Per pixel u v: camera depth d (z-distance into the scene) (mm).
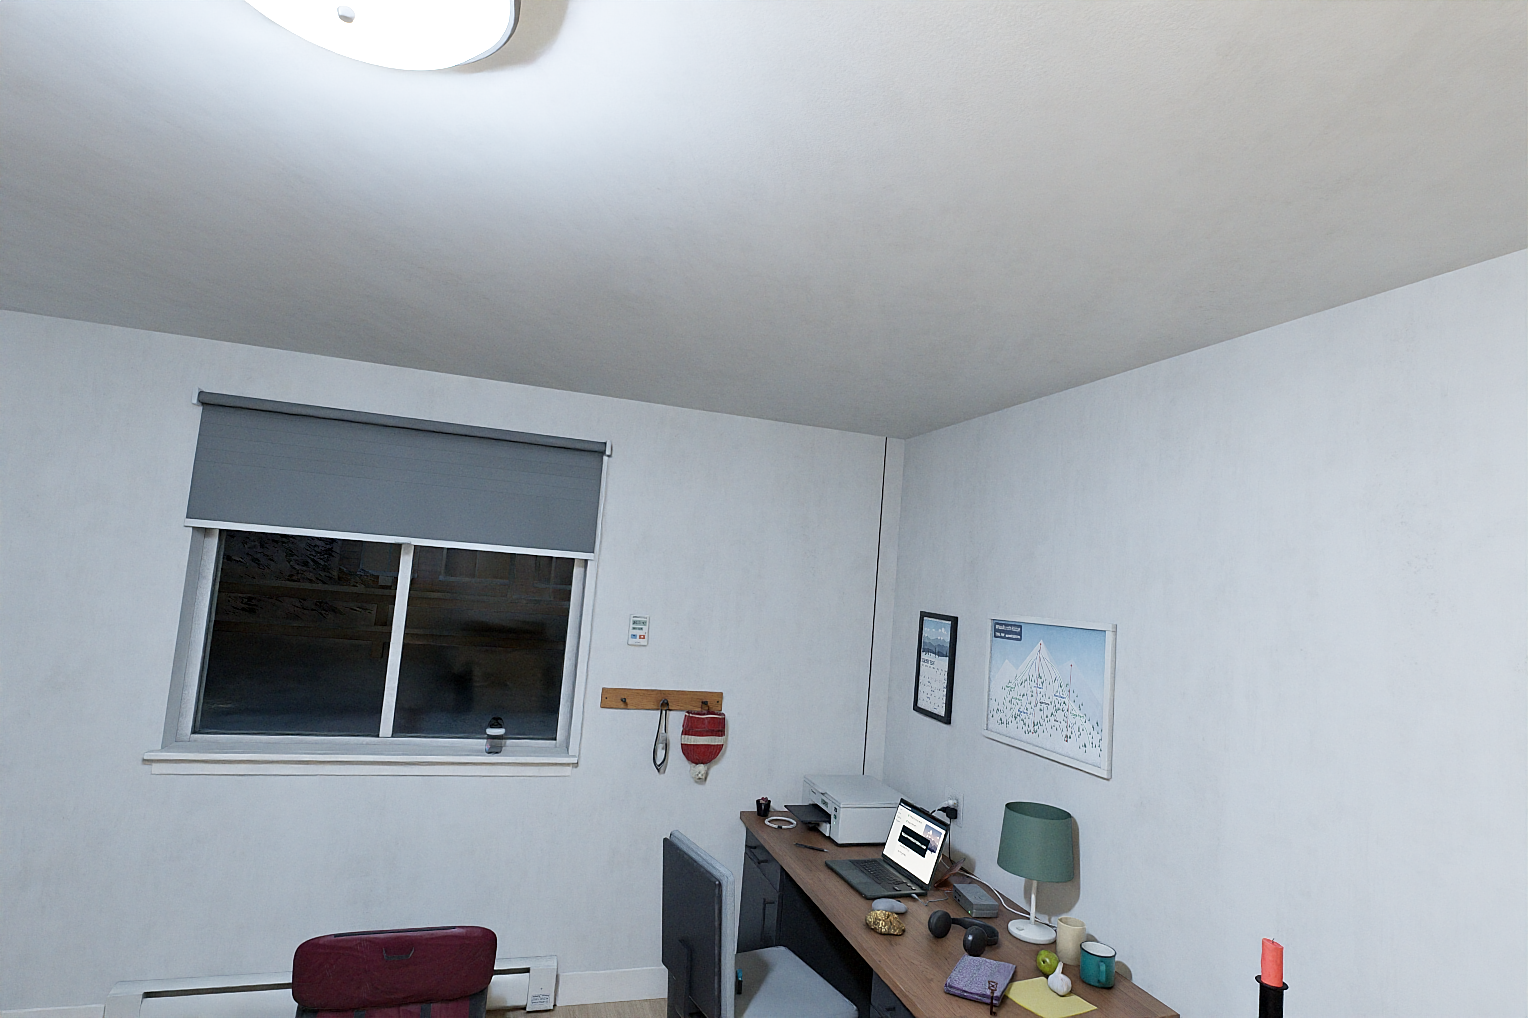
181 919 2815
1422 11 930
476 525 3169
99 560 2803
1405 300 1665
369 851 3006
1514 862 1392
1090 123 1197
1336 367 1793
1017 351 2317
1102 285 1794
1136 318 1979
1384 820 1600
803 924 3000
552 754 3225
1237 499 2004
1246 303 1830
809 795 3380
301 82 1257
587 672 3285
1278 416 1919
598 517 3335
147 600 2839
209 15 1113
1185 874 2036
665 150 1371
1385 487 1665
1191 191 1366
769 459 3578
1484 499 1492
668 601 3403
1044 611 2678
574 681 3340
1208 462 2101
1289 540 1858
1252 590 1937
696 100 1220
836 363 2593
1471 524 1508
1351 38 982
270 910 2898
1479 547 1492
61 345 2806
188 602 2932
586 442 3281
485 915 3115
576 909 3218
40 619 2743
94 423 2822
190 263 2137
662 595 3397
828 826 3146
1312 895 1722
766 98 1200
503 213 1672
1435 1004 1483
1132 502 2346
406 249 1915
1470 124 1128
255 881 2889
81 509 2796
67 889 2722
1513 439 1458
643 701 3327
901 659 3598
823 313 2127
